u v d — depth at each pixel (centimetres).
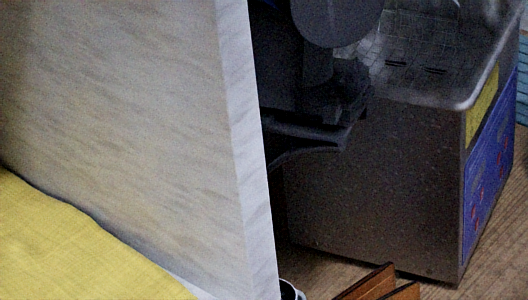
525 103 105.4
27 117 55.1
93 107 50.2
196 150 46.3
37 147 56.1
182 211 49.6
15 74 53.7
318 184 86.0
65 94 51.3
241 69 43.0
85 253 53.1
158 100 46.2
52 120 53.5
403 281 88.2
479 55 90.2
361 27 62.7
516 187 96.4
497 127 87.2
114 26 45.6
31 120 55.0
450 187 80.1
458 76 89.3
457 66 90.5
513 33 86.5
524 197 95.2
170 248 52.1
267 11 68.8
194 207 48.7
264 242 48.4
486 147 84.9
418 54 92.2
